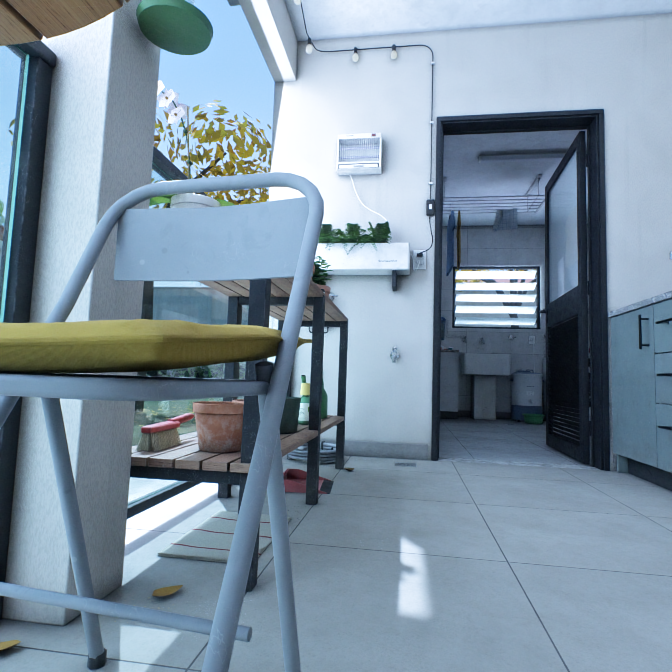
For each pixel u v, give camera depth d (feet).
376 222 9.922
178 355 1.187
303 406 6.431
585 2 9.245
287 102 10.476
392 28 10.099
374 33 10.263
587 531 5.029
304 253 2.086
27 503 2.911
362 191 10.030
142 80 3.498
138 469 3.569
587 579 3.766
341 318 7.932
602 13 9.501
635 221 9.162
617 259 9.146
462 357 20.735
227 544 4.219
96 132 3.085
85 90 3.127
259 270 2.391
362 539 4.531
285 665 2.111
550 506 6.029
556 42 9.715
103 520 3.151
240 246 2.447
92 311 2.998
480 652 2.688
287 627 2.054
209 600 3.197
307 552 4.142
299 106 10.425
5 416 1.977
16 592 1.799
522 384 20.138
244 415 3.469
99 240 2.465
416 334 9.581
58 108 3.145
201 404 3.833
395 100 10.110
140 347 1.083
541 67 9.713
